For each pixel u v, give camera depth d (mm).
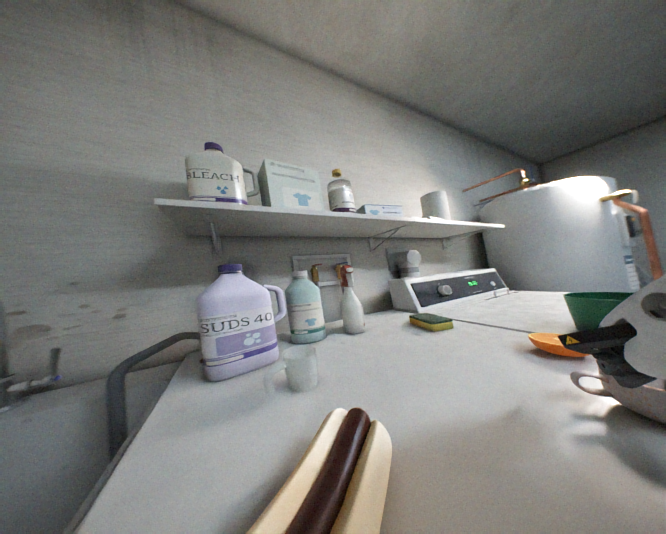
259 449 185
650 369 117
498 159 1597
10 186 441
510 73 986
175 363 521
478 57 895
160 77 595
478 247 1309
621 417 185
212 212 409
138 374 473
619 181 1615
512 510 124
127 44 567
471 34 802
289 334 548
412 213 1047
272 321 382
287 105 780
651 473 138
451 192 1236
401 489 141
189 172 445
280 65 786
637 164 1537
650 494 126
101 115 524
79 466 359
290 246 721
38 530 328
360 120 950
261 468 166
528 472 145
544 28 803
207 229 533
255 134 708
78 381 455
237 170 481
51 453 349
